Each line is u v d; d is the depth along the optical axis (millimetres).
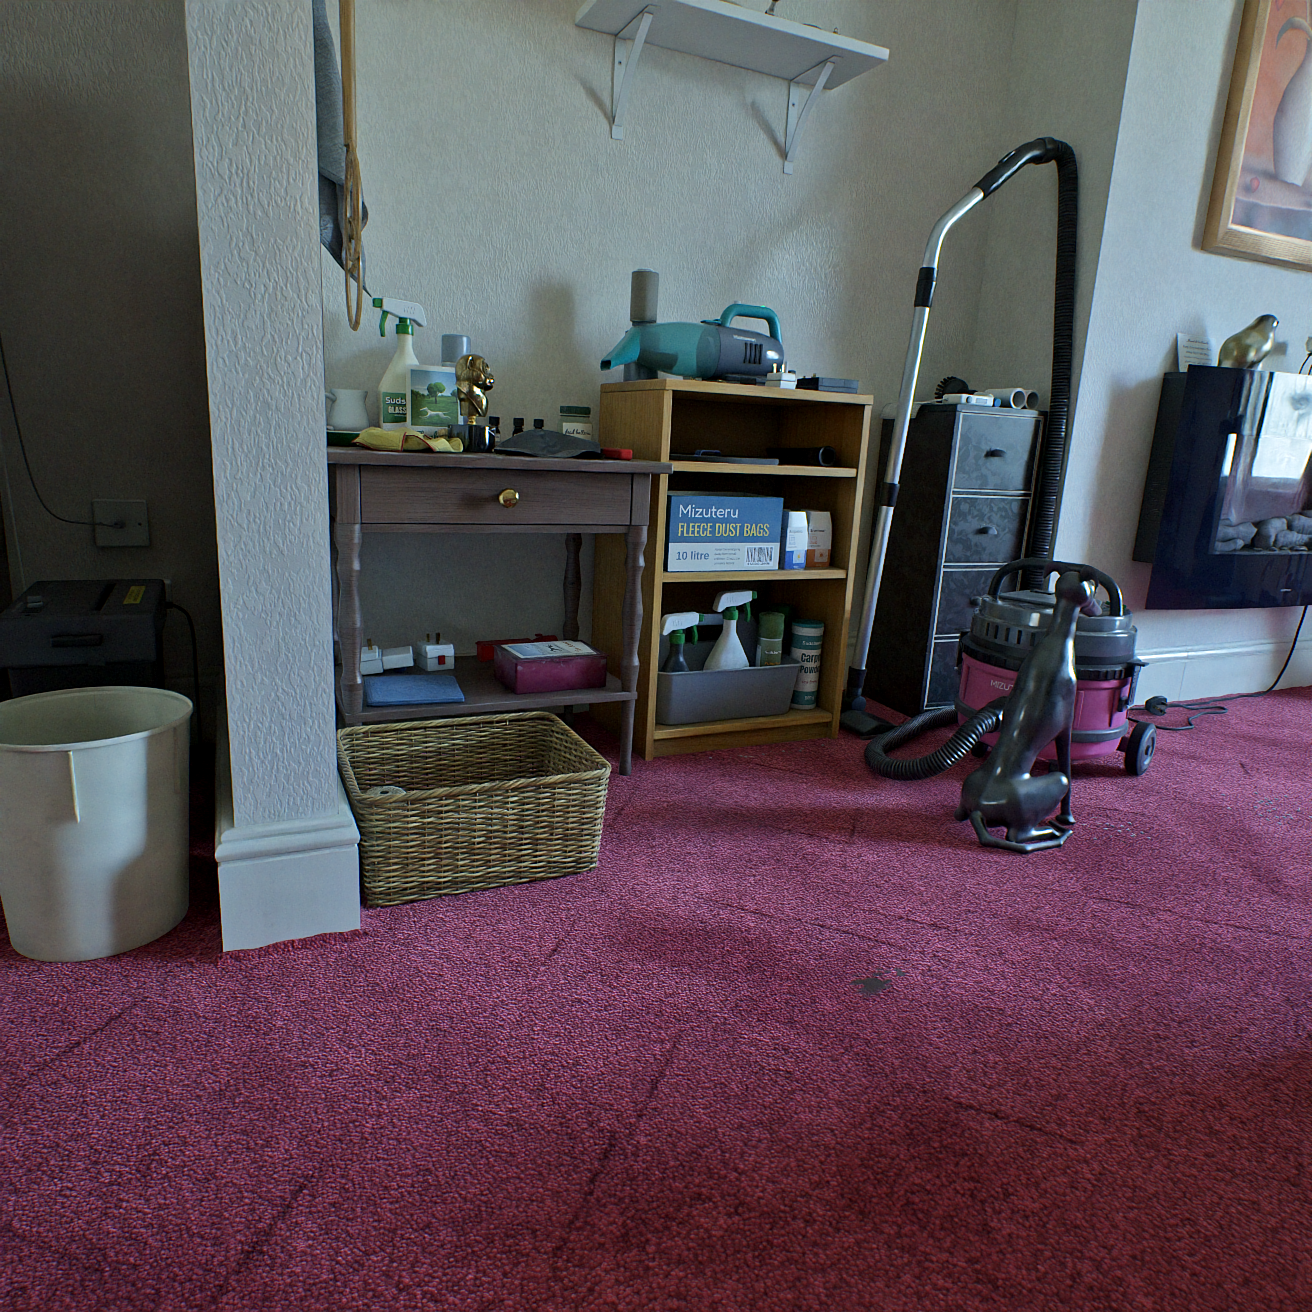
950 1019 1053
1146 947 1231
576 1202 776
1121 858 1503
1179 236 2127
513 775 1567
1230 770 1967
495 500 1520
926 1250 747
